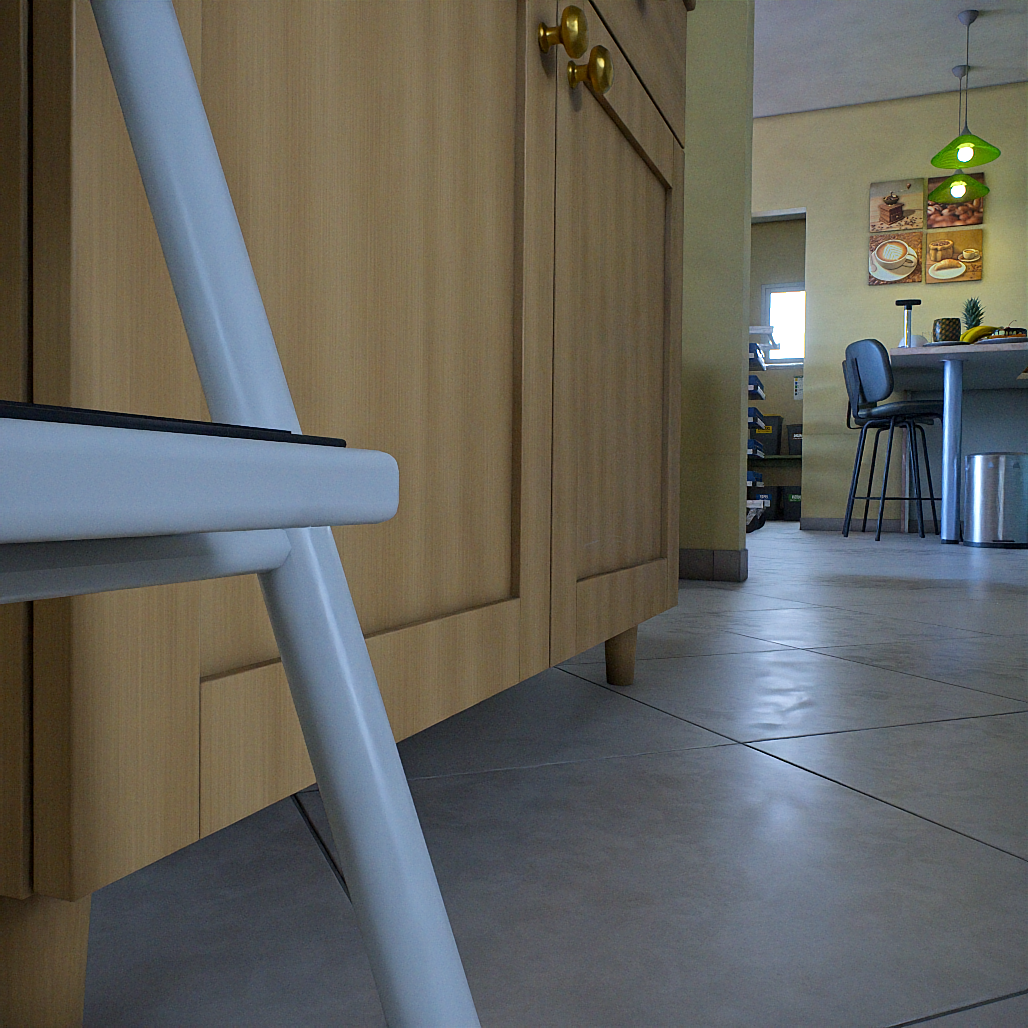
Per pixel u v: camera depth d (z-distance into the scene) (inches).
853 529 233.01
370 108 18.80
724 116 95.63
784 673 47.01
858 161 231.37
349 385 18.27
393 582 20.01
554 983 17.13
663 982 17.21
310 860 22.67
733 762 31.33
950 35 196.15
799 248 328.09
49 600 12.00
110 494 4.51
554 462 28.25
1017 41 198.42
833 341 234.26
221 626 14.94
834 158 233.46
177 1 13.35
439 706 21.45
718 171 95.95
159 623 13.25
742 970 17.67
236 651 15.30
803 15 188.61
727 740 34.14
